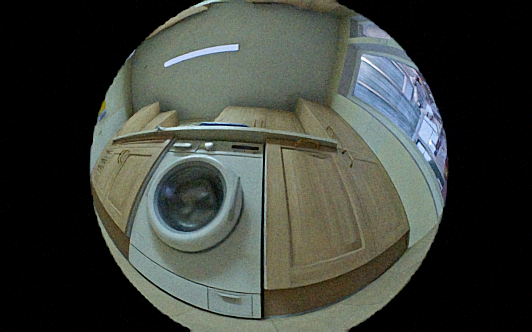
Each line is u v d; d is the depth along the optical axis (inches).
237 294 8.78
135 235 8.68
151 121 53.97
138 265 5.08
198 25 24.89
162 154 21.84
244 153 25.87
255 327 3.92
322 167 24.31
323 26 30.87
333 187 20.93
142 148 21.03
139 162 17.78
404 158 20.43
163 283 5.82
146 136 25.06
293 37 42.61
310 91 70.75
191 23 20.11
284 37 43.13
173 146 24.79
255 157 25.74
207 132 27.28
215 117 83.43
